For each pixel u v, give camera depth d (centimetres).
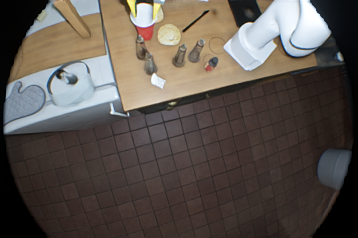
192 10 55.7
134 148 137.0
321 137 164.9
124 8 52.3
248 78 57.9
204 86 55.5
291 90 160.1
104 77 53.9
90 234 129.1
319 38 23.0
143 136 138.2
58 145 128.0
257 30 43.1
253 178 151.3
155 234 137.3
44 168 125.5
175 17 54.7
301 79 162.5
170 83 53.9
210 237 144.2
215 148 146.8
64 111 52.2
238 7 57.0
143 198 136.9
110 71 54.2
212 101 147.5
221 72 56.5
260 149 153.0
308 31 22.0
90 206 130.3
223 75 56.6
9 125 48.6
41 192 124.2
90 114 69.4
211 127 146.7
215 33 56.6
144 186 137.2
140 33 47.9
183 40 54.9
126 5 52.5
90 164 131.6
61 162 127.9
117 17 52.0
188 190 142.3
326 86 168.2
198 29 55.8
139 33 48.3
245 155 150.6
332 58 82.2
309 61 62.5
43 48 49.6
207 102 146.8
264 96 155.1
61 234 124.9
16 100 46.6
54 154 127.3
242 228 148.7
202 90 55.4
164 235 138.3
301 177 159.6
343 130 171.9
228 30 57.4
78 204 128.8
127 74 52.0
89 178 131.2
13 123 48.9
